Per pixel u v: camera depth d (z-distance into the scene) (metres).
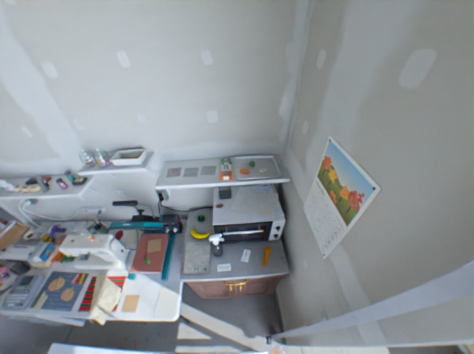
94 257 1.099
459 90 0.208
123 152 0.976
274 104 0.903
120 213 1.418
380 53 0.337
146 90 0.800
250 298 1.563
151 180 1.191
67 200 1.271
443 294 0.175
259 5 0.611
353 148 0.471
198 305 1.513
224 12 0.621
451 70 0.214
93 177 1.072
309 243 0.797
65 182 1.023
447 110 0.227
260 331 1.341
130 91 0.793
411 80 0.279
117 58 0.689
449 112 0.225
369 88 0.385
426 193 0.270
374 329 0.377
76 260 1.136
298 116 0.858
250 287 1.277
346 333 0.488
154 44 0.674
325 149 0.623
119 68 0.718
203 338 1.302
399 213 0.327
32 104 0.762
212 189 1.289
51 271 1.056
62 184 0.948
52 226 1.358
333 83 0.532
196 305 1.512
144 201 1.331
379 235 0.381
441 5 0.210
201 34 0.668
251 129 0.994
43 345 1.164
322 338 0.641
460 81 0.205
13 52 0.604
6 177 1.060
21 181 1.035
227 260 1.067
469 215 0.205
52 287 0.967
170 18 0.617
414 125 0.285
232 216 1.037
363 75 0.398
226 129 0.983
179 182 0.930
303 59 0.725
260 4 0.609
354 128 0.459
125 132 0.935
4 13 0.515
